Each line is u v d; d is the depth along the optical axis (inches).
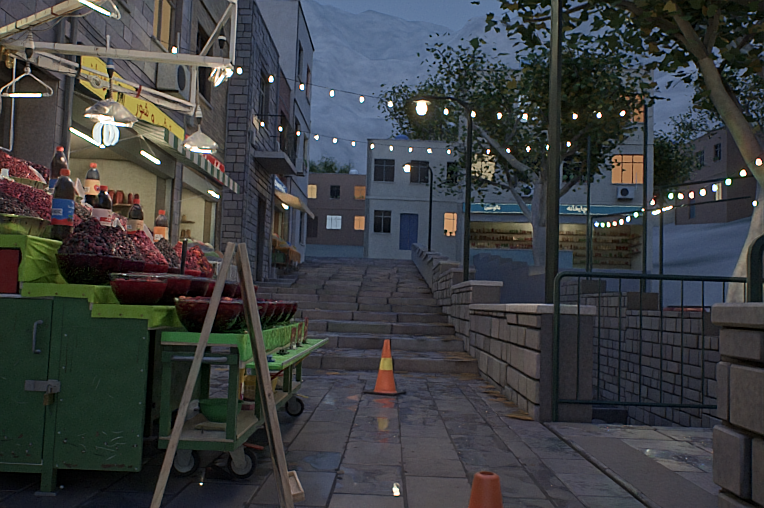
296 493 74.11
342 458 128.44
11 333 99.48
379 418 174.30
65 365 99.10
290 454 129.76
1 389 98.93
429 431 158.67
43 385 98.65
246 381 144.98
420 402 205.51
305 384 239.76
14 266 100.26
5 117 280.73
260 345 69.16
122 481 106.75
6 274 100.19
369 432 154.87
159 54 144.07
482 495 46.64
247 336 105.23
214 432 107.63
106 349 99.17
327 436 148.56
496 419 179.08
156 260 128.24
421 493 106.17
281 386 164.30
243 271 69.24
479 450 139.62
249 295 69.21
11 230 103.83
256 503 97.95
